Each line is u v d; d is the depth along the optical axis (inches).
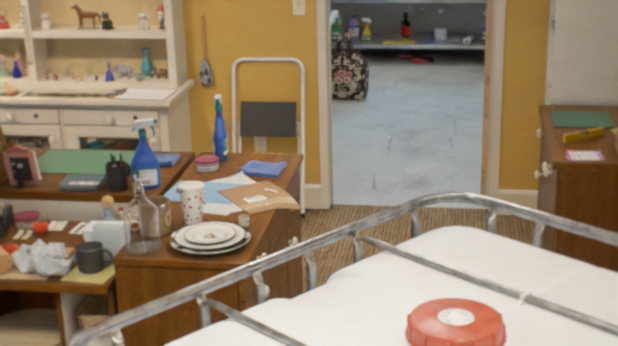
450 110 309.22
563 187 167.08
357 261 97.42
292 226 158.33
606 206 167.07
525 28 211.31
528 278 87.55
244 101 224.39
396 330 79.06
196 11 220.78
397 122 298.01
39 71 225.10
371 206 232.22
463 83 341.33
